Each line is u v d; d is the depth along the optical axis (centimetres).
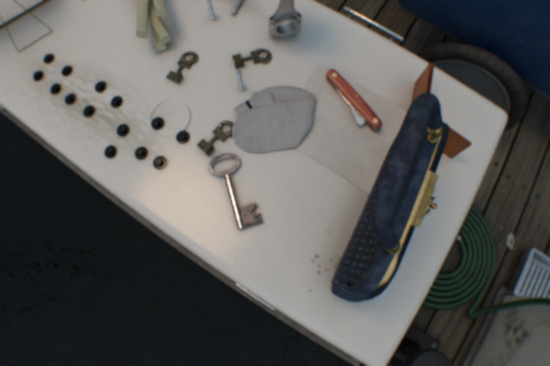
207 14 68.2
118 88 64.1
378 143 61.3
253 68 65.0
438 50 97.9
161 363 201.7
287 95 63.2
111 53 66.1
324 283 55.6
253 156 60.8
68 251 218.0
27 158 234.0
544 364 77.1
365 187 59.3
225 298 212.0
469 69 97.9
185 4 68.9
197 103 63.2
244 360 202.8
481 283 111.1
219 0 69.1
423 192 39.1
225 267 56.4
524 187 121.1
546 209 119.1
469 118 62.7
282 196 59.1
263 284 55.6
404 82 64.4
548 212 118.8
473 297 111.8
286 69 64.9
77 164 61.1
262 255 56.7
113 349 203.2
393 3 140.8
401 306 54.6
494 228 117.6
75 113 62.9
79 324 206.6
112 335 205.4
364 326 53.9
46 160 233.5
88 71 65.1
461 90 64.2
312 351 204.2
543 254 108.1
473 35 96.6
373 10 139.7
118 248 218.9
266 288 55.4
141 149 60.0
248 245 57.1
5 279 212.7
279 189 59.4
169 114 62.7
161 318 208.5
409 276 55.8
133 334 205.8
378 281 37.2
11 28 68.2
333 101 63.2
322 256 56.7
